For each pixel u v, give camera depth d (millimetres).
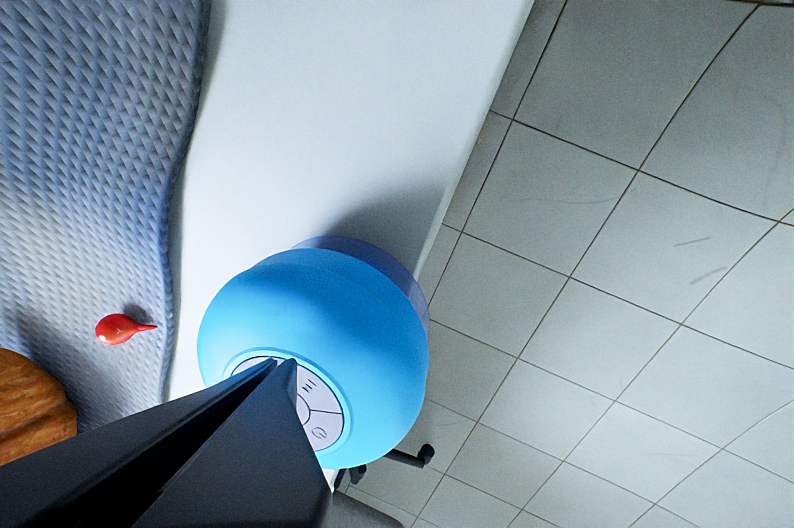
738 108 880
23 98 178
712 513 1348
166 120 167
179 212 189
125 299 218
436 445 1516
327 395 136
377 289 144
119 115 171
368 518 1034
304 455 64
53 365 256
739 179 932
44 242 213
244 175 173
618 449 1331
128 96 166
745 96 870
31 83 174
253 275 140
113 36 157
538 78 934
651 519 1424
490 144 1018
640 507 1413
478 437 1450
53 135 183
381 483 1683
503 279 1166
